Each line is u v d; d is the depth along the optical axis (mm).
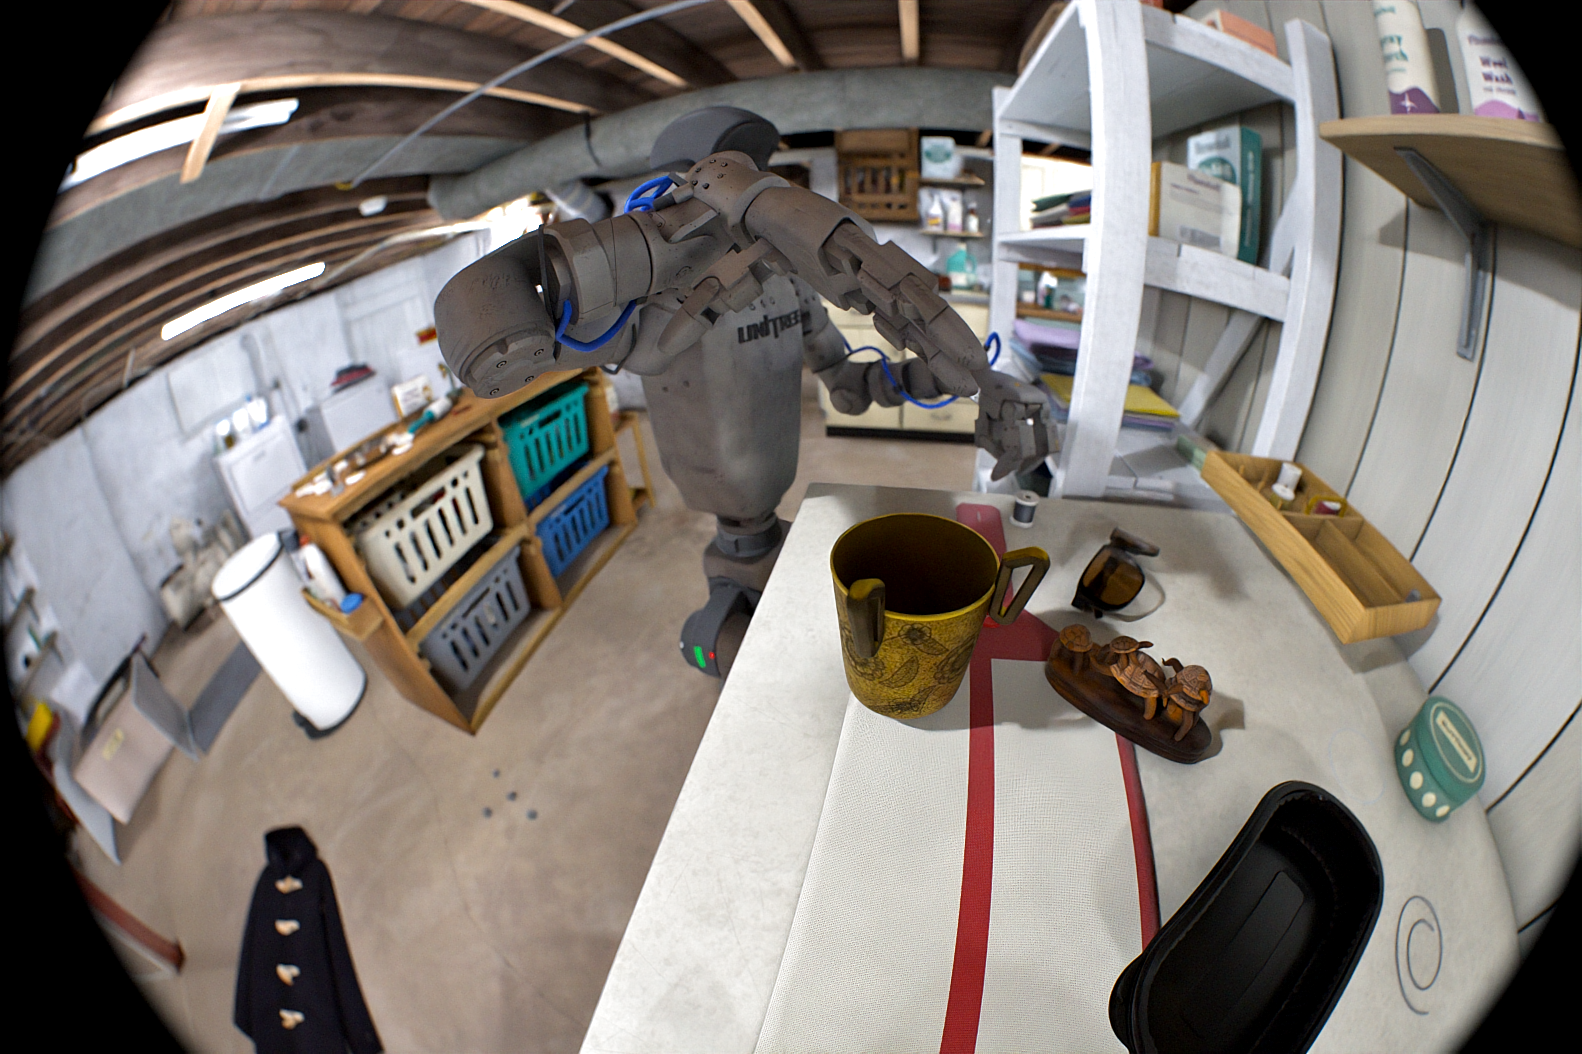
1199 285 436
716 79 1364
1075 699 294
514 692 1297
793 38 1040
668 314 364
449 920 631
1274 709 254
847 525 521
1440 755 108
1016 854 215
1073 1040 112
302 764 841
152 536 981
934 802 251
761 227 243
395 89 659
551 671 1388
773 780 272
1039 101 683
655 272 260
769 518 637
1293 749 218
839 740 294
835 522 527
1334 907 103
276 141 363
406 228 1948
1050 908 182
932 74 1058
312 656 952
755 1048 128
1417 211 146
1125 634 355
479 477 1245
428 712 1166
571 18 597
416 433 1019
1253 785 208
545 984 571
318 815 718
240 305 1311
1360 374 327
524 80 874
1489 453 124
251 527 1689
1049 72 525
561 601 1609
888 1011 146
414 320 3361
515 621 1443
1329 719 225
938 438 2832
